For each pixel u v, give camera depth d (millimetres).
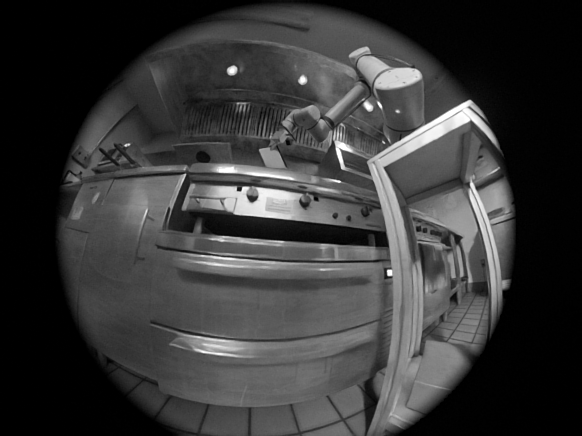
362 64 291
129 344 160
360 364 266
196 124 1070
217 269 254
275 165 696
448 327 431
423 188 371
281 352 236
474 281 718
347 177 1066
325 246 354
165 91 572
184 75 631
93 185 249
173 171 355
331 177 1154
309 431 142
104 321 147
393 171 333
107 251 217
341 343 260
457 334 317
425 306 429
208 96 953
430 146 176
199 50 333
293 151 1437
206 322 240
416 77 121
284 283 308
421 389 95
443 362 120
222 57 573
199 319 238
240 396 185
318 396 215
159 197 332
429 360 155
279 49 425
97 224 219
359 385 308
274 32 420
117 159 574
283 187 454
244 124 1172
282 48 418
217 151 773
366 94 487
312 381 233
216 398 168
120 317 178
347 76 751
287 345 260
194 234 290
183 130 1049
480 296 517
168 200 337
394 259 240
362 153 1141
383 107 265
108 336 136
